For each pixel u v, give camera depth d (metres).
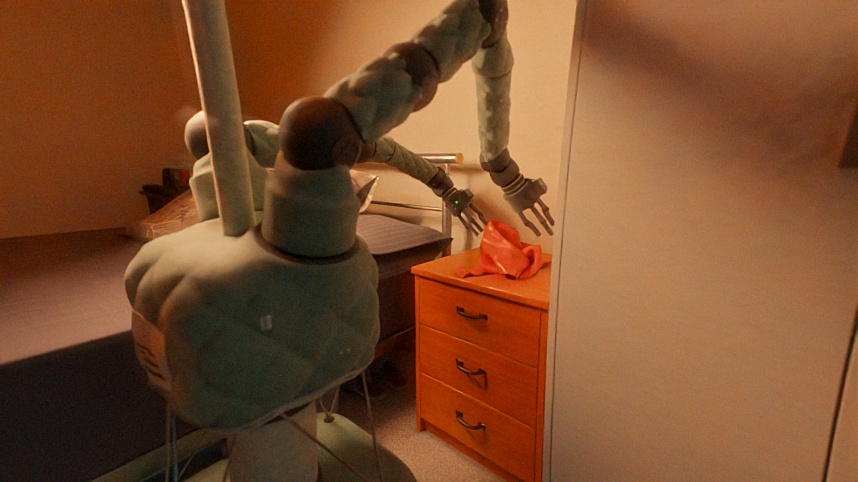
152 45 2.664
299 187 0.581
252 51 2.435
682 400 0.696
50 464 0.796
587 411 0.810
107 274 1.221
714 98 0.601
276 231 0.610
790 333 0.594
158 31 2.678
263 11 2.281
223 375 0.578
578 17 0.699
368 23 1.773
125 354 0.852
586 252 0.752
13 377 0.748
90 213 2.561
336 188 0.594
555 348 0.834
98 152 2.548
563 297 0.797
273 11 2.220
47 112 2.385
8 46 2.266
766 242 0.591
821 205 0.553
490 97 0.859
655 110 0.647
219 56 0.644
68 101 2.435
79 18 2.431
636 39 0.650
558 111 1.287
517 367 1.013
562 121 1.283
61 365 0.788
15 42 2.281
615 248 0.717
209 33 0.633
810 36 0.537
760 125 0.575
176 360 0.593
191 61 2.817
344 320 0.703
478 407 1.124
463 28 0.677
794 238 0.573
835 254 0.553
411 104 0.649
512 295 0.970
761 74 0.568
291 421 0.689
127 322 0.878
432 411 1.256
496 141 0.944
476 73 0.820
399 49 0.638
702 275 0.644
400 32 1.663
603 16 0.675
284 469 0.782
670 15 0.620
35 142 2.369
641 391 0.735
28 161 2.361
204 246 0.641
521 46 1.334
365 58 1.823
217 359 0.570
